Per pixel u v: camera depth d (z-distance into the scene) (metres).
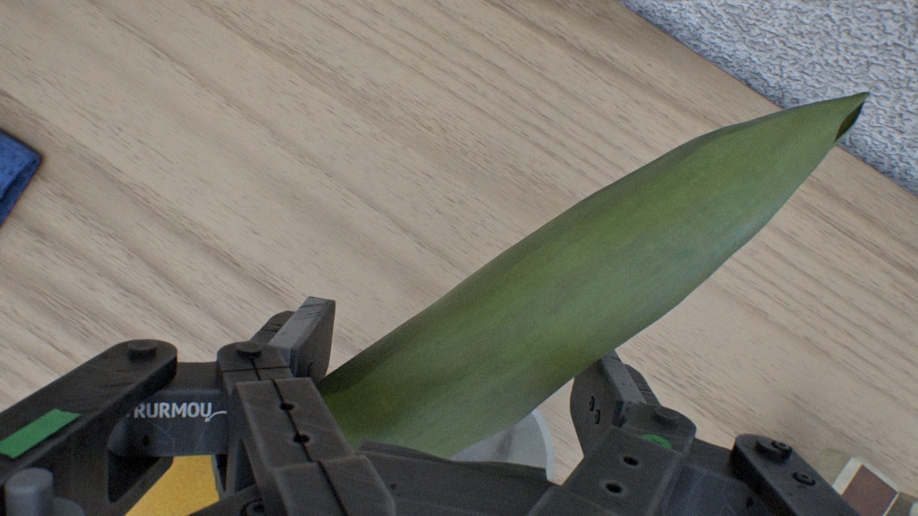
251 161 0.303
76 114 0.301
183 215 0.298
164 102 0.303
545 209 0.307
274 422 0.086
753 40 0.307
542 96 0.313
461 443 0.143
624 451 0.094
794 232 0.313
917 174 0.323
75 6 0.306
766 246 0.311
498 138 0.310
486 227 0.305
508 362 0.132
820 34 0.279
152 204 0.298
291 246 0.299
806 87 0.315
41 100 0.301
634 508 0.080
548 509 0.073
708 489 0.111
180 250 0.296
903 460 0.303
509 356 0.132
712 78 0.319
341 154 0.305
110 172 0.299
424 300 0.300
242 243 0.298
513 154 0.309
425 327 0.141
